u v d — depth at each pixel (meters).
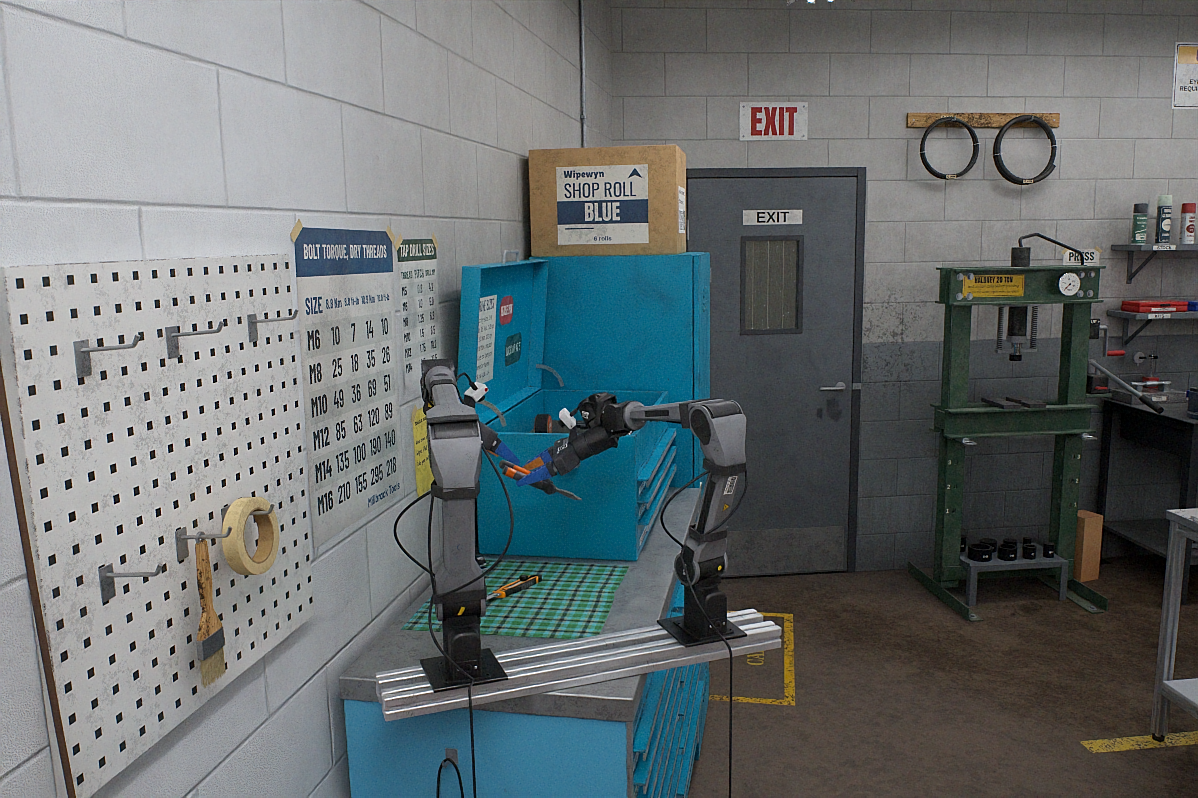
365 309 1.895
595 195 2.972
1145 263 4.845
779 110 4.663
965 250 4.873
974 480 5.084
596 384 3.026
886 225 4.812
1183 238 4.835
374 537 1.956
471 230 2.540
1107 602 4.467
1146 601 4.602
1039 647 4.124
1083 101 4.806
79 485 1.094
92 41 1.129
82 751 1.101
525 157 3.060
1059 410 4.573
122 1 1.180
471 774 1.728
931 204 4.817
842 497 5.027
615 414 1.910
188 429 1.299
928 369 4.958
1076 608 4.540
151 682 1.225
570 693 1.661
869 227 4.806
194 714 1.351
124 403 1.169
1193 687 3.236
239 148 1.446
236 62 1.433
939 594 4.687
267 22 1.517
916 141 4.757
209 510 1.350
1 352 0.999
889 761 3.259
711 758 3.305
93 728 1.119
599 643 1.767
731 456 1.688
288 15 1.582
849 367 4.915
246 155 1.466
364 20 1.870
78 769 1.094
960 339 4.482
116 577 1.135
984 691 3.741
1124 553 5.243
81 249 1.119
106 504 1.139
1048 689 3.742
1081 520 4.841
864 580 4.978
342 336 1.797
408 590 2.140
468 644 1.600
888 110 4.719
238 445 1.421
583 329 3.004
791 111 4.670
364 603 1.912
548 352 3.038
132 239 1.209
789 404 4.916
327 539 1.745
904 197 4.798
